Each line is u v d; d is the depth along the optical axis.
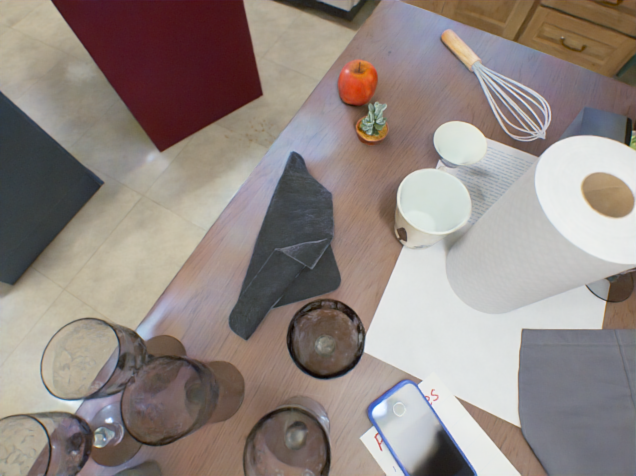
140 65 1.134
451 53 0.663
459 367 0.446
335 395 0.434
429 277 0.492
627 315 0.471
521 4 1.416
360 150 0.576
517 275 0.345
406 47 0.669
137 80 1.167
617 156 0.295
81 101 1.591
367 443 0.413
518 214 0.309
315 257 0.486
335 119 0.601
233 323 0.461
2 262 1.177
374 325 0.466
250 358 0.451
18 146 1.055
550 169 0.290
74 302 1.230
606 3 1.234
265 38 1.746
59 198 1.266
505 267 0.352
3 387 1.120
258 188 0.548
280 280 0.481
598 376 0.438
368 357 0.451
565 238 0.267
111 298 1.236
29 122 1.052
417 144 0.580
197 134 1.514
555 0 1.344
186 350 0.454
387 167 0.563
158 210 1.372
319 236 0.503
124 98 1.187
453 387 0.437
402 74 0.641
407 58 0.657
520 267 0.333
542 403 0.427
